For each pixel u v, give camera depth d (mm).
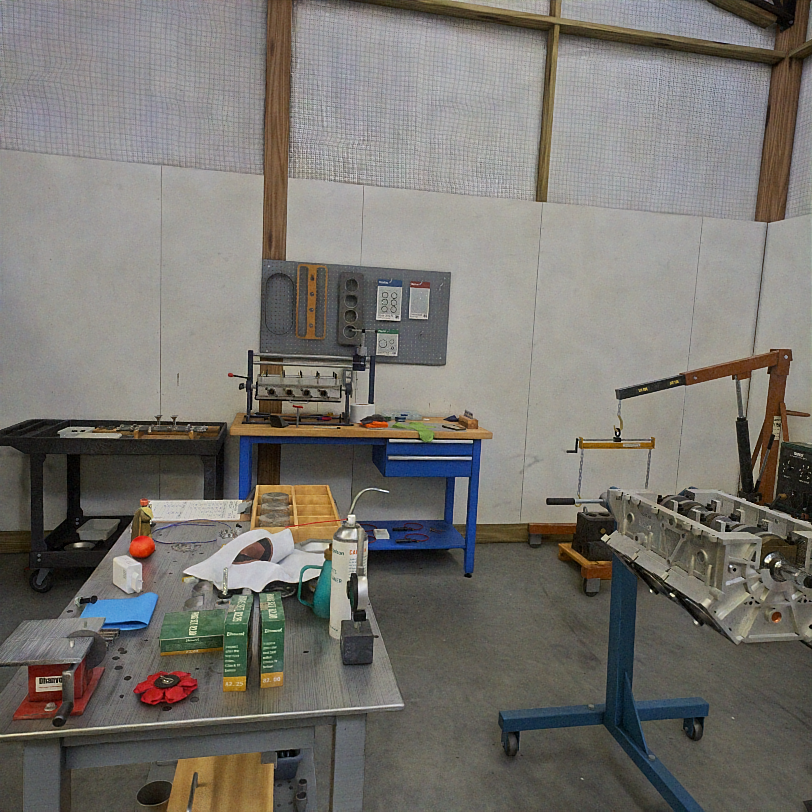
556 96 4351
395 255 4129
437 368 4273
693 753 2285
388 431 3577
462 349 4292
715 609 1513
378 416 3653
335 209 4020
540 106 4340
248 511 1931
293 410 4115
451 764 2158
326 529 1652
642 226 4446
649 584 1817
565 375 4463
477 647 2977
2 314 3718
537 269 4332
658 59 4443
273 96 3873
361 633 1077
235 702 958
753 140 4677
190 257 3884
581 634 3163
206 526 1784
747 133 4662
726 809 2019
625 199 4522
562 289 4384
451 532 4052
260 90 3969
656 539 1757
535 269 4329
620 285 4466
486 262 4255
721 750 2311
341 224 4039
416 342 4203
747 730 2441
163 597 1311
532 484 4510
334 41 4023
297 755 1863
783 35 4548
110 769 2061
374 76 4082
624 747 2121
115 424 3862
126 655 1078
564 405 4488
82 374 3840
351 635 1072
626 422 4599
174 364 3937
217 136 3947
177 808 1373
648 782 2122
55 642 934
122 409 3908
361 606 970
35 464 3219
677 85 4505
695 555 1595
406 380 4240
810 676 2875
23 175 3657
